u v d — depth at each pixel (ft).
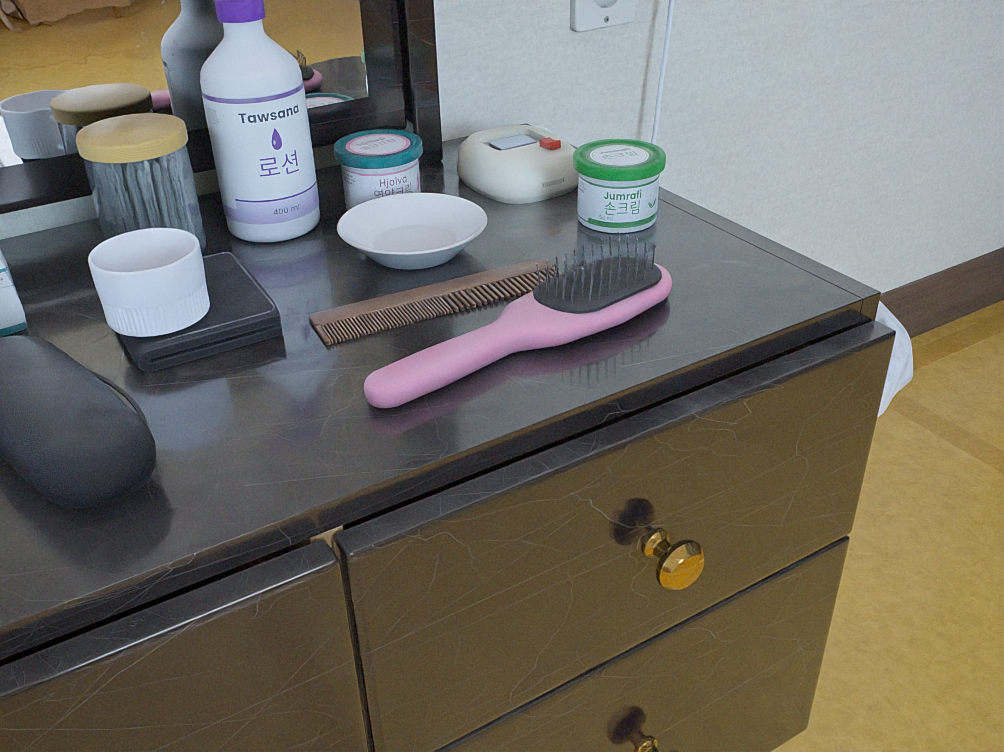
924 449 4.202
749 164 3.812
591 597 1.949
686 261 2.266
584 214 2.431
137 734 1.486
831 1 3.646
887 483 4.014
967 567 3.592
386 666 1.717
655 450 1.841
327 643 1.613
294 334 2.026
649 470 1.860
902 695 3.115
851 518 2.371
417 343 1.980
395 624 1.680
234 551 1.507
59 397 1.601
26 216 2.501
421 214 2.434
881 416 4.418
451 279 2.193
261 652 1.544
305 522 1.556
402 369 1.785
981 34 4.201
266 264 2.314
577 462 1.742
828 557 2.400
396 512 1.633
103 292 1.863
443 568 1.679
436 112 2.788
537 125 3.071
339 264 2.303
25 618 1.367
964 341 4.953
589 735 2.187
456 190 2.680
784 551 2.273
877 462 4.134
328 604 1.573
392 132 2.593
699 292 2.134
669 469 1.892
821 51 3.738
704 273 2.212
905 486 3.995
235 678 1.540
